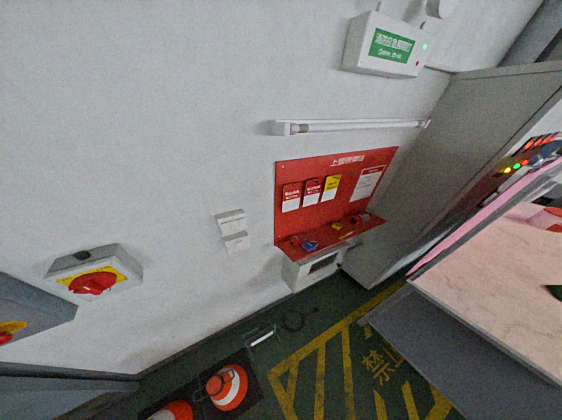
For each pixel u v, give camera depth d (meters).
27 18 0.198
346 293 1.475
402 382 0.993
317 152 0.545
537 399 0.810
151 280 0.555
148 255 0.487
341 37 0.367
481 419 0.755
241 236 0.585
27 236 0.327
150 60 0.261
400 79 0.517
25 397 0.523
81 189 0.321
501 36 0.612
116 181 0.339
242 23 0.283
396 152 0.775
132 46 0.245
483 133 0.609
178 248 0.523
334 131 0.489
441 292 0.704
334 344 1.151
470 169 0.669
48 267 0.380
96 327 0.572
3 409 0.509
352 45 0.366
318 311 1.319
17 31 0.200
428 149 0.754
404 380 1.001
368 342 1.163
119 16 0.225
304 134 0.448
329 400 0.928
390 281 1.584
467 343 1.004
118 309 0.567
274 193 0.570
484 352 0.967
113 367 0.790
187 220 0.475
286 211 0.645
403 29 0.372
